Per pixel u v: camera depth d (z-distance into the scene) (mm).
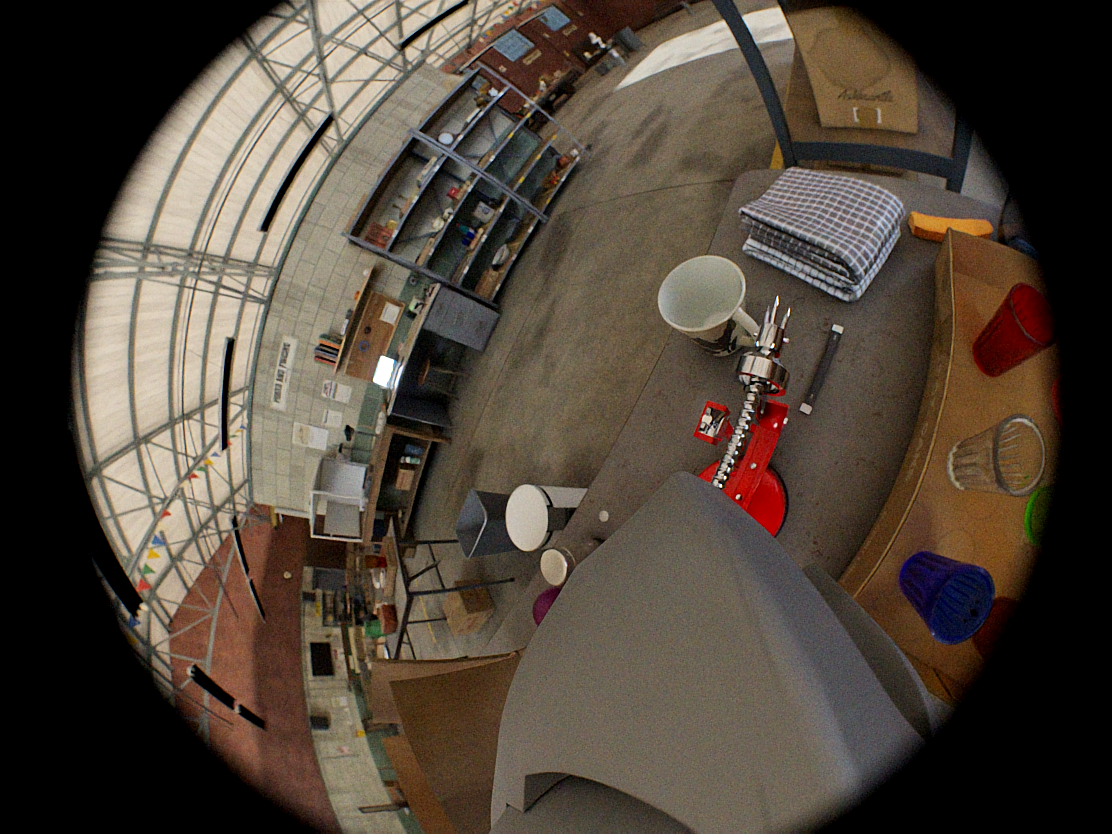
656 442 331
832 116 202
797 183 182
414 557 2992
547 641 54
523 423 1833
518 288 2523
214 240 2081
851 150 221
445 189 2158
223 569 2944
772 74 744
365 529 2390
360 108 3645
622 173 1825
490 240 2729
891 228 106
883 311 151
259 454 1907
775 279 252
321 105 2369
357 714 3037
